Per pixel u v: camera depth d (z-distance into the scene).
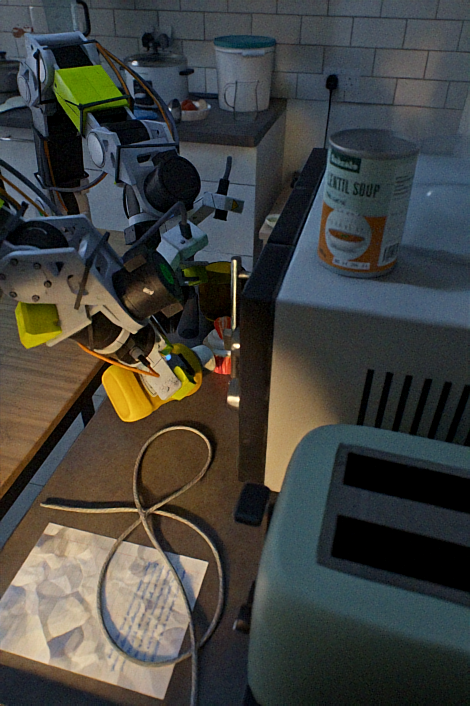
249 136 1.796
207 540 0.546
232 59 1.957
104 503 0.587
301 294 0.444
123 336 0.539
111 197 2.111
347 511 0.354
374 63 2.110
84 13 2.108
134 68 1.982
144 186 0.640
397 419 0.480
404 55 2.069
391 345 0.437
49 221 0.502
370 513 0.353
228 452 0.649
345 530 0.361
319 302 0.435
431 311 0.424
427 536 0.340
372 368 0.455
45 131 0.784
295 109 2.291
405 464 0.389
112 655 0.459
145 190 0.639
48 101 0.740
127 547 0.543
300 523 0.348
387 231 0.444
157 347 0.585
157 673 0.448
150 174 0.632
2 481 0.597
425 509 0.356
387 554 0.362
